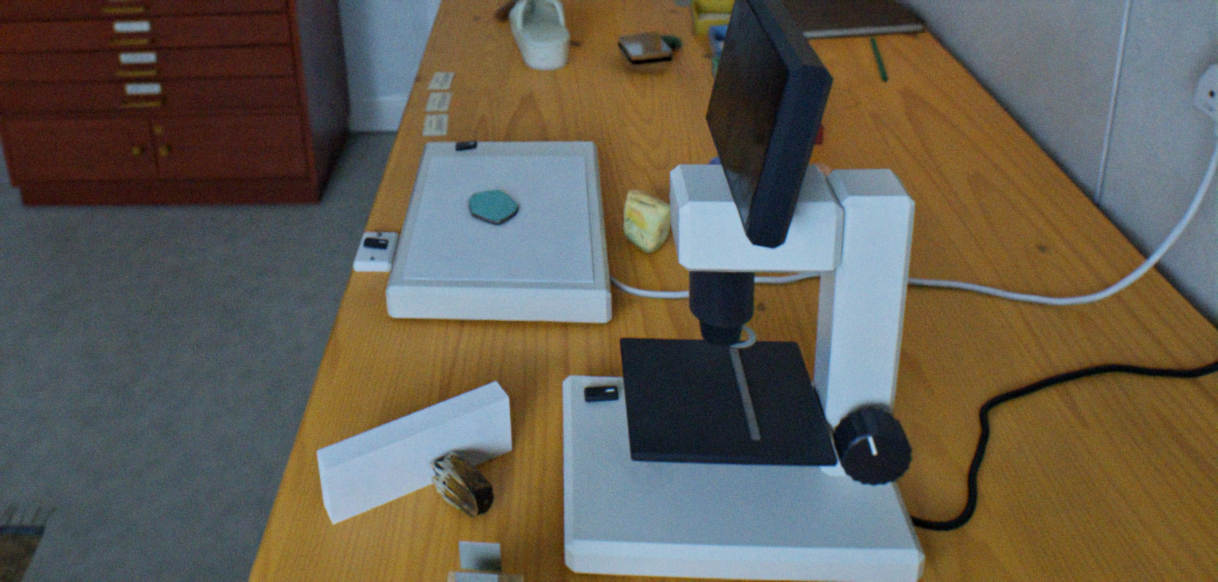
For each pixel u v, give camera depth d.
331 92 2.800
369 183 2.739
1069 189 1.034
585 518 0.657
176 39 2.536
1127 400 0.745
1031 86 1.192
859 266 0.611
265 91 2.547
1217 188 0.837
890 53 1.415
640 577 0.645
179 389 2.003
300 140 2.579
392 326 0.919
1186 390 0.750
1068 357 0.796
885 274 0.610
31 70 2.630
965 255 0.945
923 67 1.360
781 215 0.543
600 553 0.635
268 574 0.674
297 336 2.130
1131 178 0.970
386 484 0.720
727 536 0.632
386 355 0.881
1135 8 0.956
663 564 0.630
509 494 0.722
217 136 2.609
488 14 1.723
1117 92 0.987
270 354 2.081
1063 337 0.819
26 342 2.197
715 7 1.621
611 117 1.294
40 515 1.715
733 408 0.667
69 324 2.247
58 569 1.601
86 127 2.663
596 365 0.845
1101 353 0.796
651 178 1.136
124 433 1.897
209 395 1.978
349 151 2.936
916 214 1.020
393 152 1.251
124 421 1.928
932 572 0.624
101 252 2.528
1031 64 1.190
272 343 2.115
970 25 1.375
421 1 2.903
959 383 0.783
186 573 1.577
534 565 0.662
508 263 0.929
